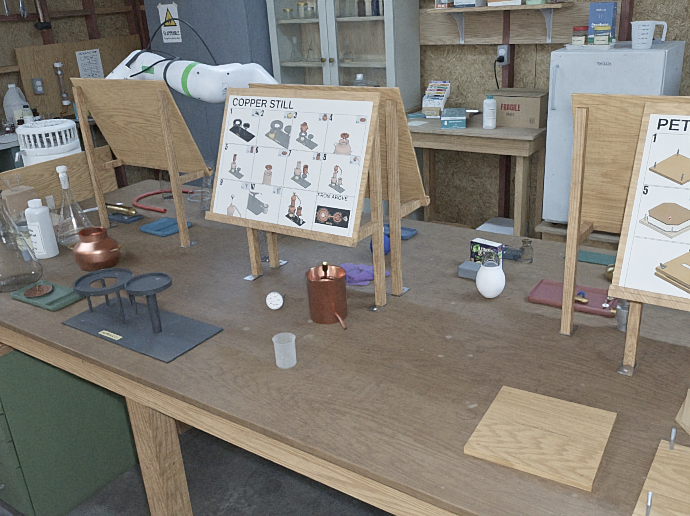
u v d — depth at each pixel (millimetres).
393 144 1505
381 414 1200
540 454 1055
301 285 1747
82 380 2224
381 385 1287
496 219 3857
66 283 1861
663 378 1249
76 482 2273
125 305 1689
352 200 1436
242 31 4106
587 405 1186
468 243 1951
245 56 4161
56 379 2141
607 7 3166
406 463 1073
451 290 1662
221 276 1837
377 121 1442
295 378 1329
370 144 1416
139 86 1952
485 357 1358
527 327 1463
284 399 1263
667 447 1051
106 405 2323
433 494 1004
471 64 3908
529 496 988
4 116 4604
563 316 1410
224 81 2265
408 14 3795
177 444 1550
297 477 2360
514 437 1097
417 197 1660
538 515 952
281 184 1546
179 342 1489
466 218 4281
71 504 2271
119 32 5236
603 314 1487
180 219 2033
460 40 3799
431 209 4153
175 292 1756
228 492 2310
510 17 3599
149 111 2013
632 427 1121
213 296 1718
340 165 1456
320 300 1514
